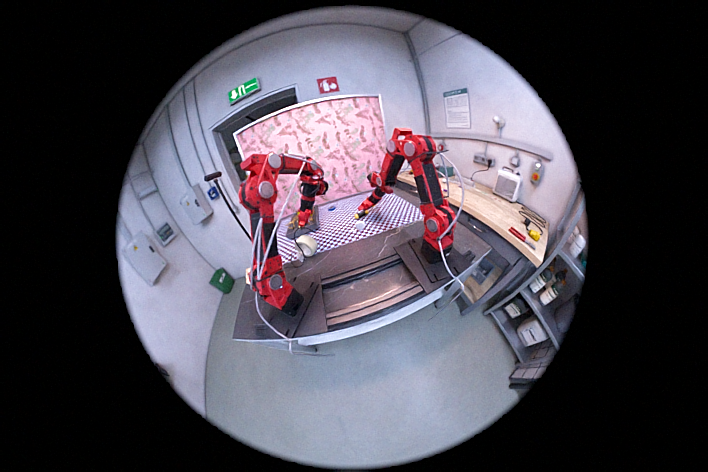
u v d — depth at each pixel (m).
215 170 0.735
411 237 0.565
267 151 0.726
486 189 0.667
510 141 0.291
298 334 0.278
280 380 0.551
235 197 1.009
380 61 0.458
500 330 0.449
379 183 0.502
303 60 0.358
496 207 0.461
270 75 0.379
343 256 0.560
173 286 0.521
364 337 0.861
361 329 0.744
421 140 0.228
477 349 0.457
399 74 0.574
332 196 1.128
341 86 0.648
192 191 0.637
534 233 0.205
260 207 0.235
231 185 0.919
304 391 0.493
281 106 2.696
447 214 0.283
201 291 0.981
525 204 0.379
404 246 0.470
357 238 0.638
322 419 0.285
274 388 0.472
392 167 0.409
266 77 0.379
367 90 0.709
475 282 0.734
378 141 0.906
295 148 0.788
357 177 1.076
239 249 1.384
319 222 0.855
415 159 0.276
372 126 0.811
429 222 0.320
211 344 0.672
